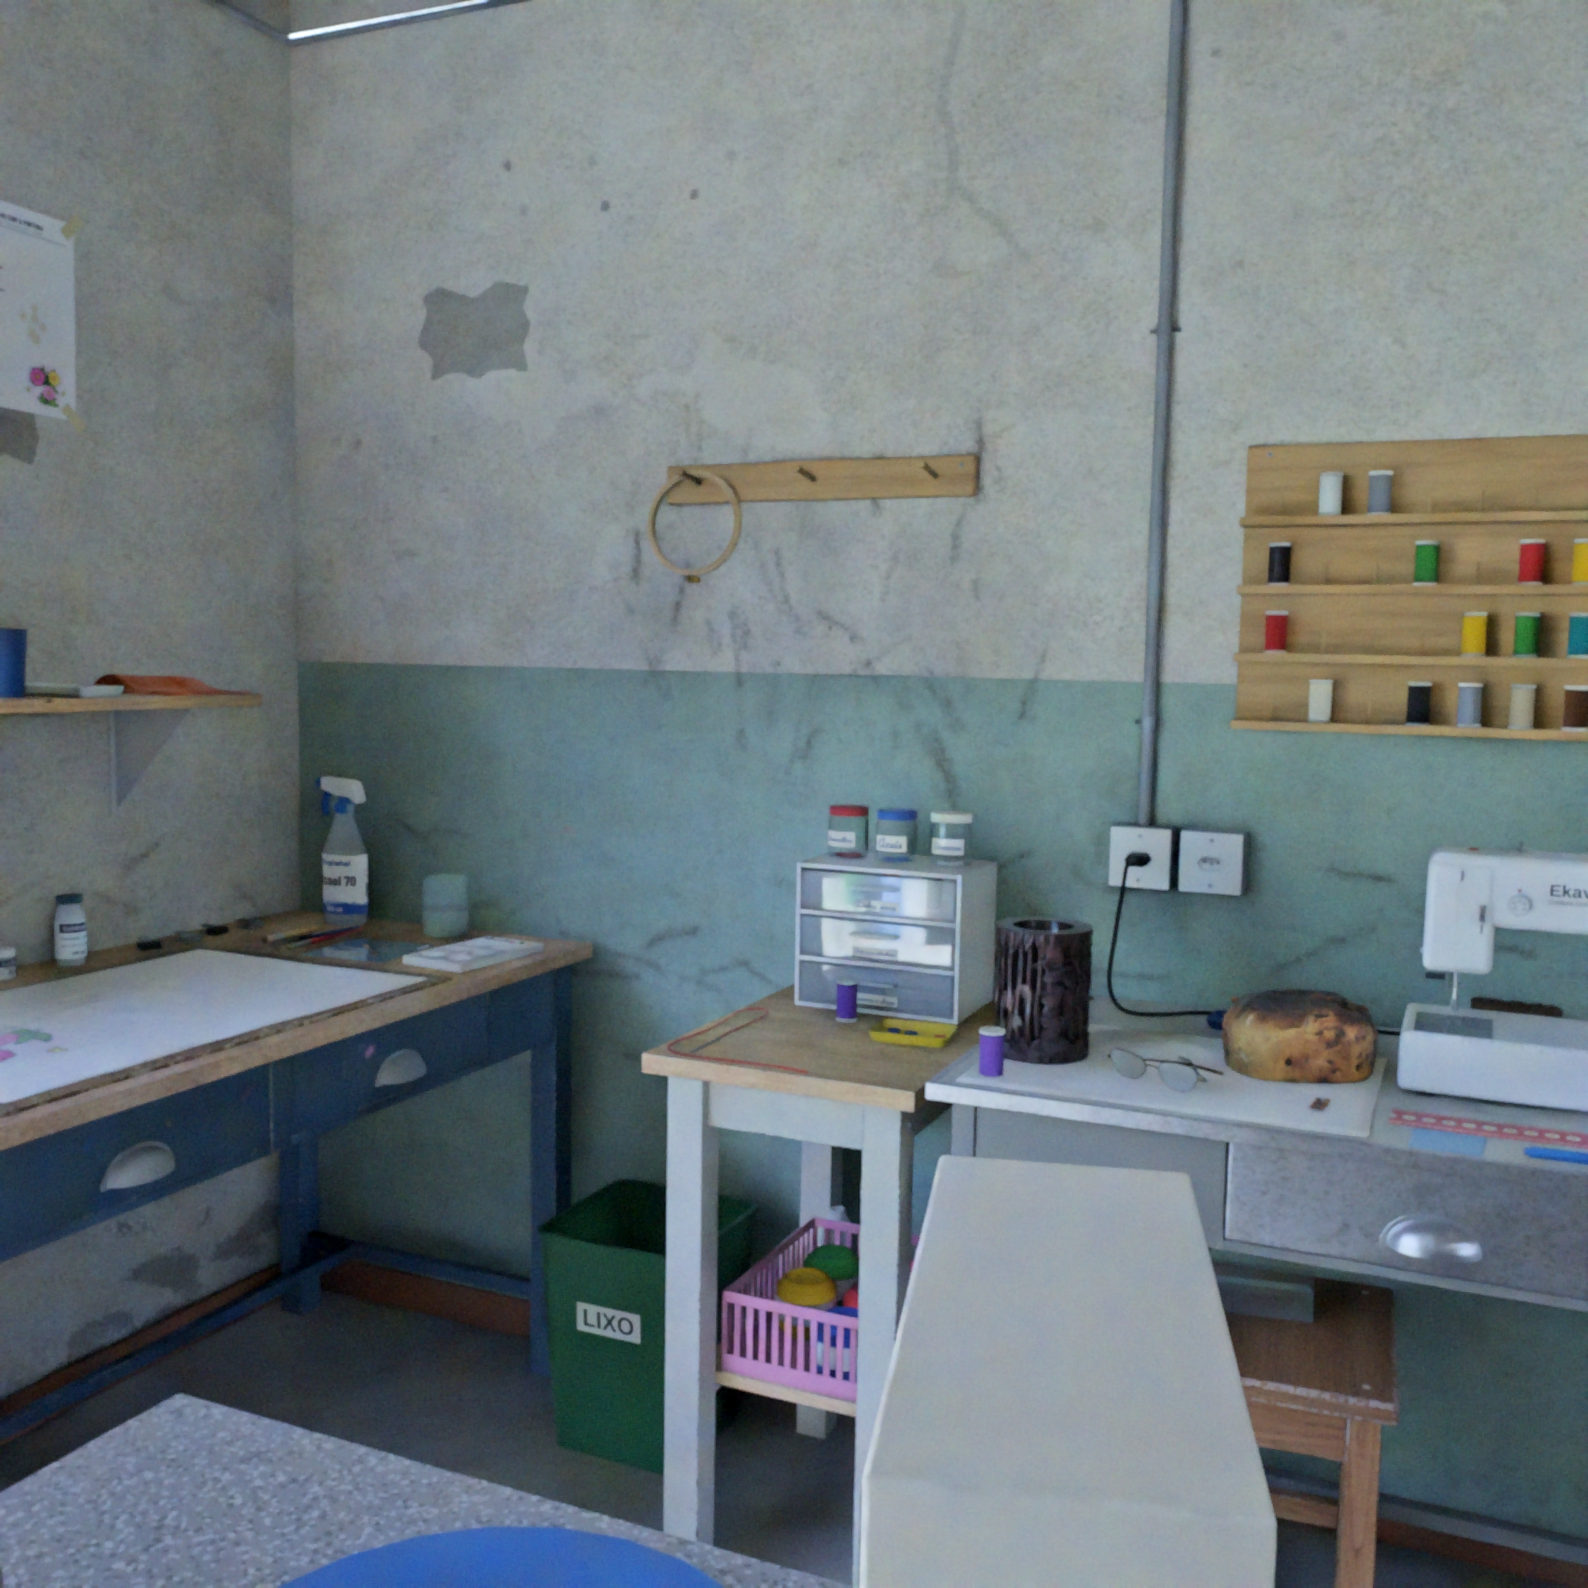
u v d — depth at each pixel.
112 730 2.443
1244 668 2.117
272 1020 1.966
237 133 2.618
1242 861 2.113
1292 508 2.074
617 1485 2.246
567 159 2.505
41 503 2.305
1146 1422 0.243
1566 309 1.930
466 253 2.599
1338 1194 1.605
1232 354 2.100
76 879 2.401
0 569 2.248
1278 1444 1.676
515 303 2.567
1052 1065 1.831
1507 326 1.959
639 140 2.448
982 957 2.213
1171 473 2.146
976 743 2.295
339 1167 2.876
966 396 2.259
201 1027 1.923
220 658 2.649
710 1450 2.013
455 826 2.703
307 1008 2.034
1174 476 2.145
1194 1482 0.226
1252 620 2.107
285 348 2.749
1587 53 1.899
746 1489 2.242
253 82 2.645
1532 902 1.705
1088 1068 1.820
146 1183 1.745
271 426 2.729
